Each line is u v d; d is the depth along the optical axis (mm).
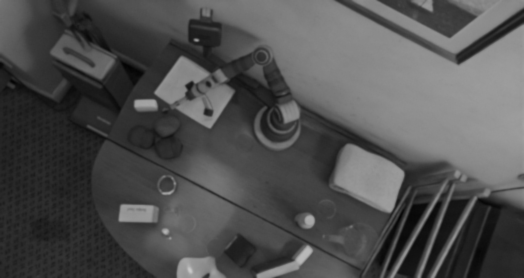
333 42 1146
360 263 1529
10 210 2088
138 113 1534
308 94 1553
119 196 1464
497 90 1008
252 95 1610
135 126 1484
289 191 1549
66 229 2102
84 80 1654
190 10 1384
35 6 1702
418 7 856
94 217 2131
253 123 1586
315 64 1311
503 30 806
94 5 1774
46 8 1770
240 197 1519
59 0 1293
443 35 898
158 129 1479
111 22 1867
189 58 1606
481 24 821
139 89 1554
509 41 848
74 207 2129
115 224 1443
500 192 1555
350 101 1438
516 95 993
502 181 1460
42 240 2078
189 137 1541
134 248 1436
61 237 2092
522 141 1165
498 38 824
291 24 1164
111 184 1469
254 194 1529
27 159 2148
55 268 2060
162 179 1490
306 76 1421
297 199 1547
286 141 1540
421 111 1270
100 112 2163
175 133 1537
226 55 1585
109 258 2100
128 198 1467
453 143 1366
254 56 1274
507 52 878
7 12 1578
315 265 1505
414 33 935
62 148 2181
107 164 1482
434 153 1508
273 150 1568
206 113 1392
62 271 2061
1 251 2046
